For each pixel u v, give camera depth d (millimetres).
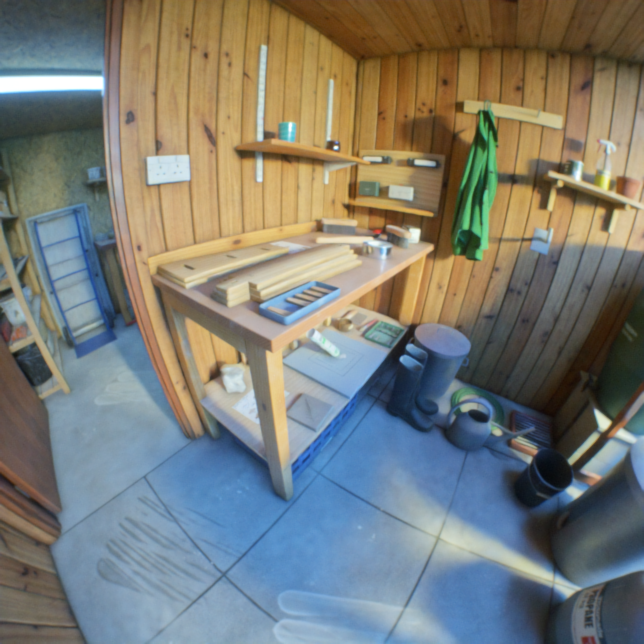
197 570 623
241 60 634
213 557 680
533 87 686
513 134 873
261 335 465
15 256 1213
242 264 774
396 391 1288
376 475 1052
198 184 769
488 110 796
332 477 1042
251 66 677
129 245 651
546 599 444
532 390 1329
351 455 1147
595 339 979
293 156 1071
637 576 222
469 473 1028
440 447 1176
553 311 1106
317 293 607
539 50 561
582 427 867
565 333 1094
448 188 1212
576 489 819
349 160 1137
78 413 1119
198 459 1052
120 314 2202
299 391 1106
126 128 477
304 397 1055
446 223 1306
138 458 986
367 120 1273
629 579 232
